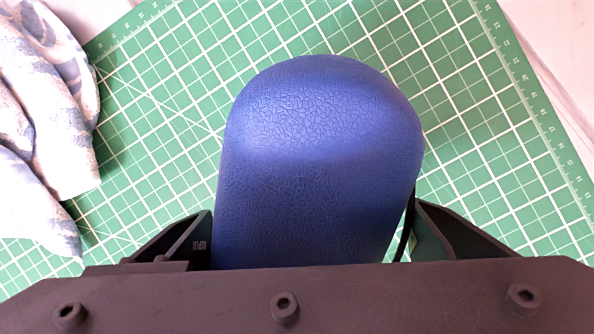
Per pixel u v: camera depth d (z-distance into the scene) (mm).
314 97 81
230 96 249
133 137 262
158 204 267
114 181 269
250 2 238
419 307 56
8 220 267
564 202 233
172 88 253
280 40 239
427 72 231
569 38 221
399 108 86
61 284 68
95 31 256
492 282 59
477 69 228
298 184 90
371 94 83
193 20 244
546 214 236
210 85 249
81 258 266
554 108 228
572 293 56
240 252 107
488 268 61
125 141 263
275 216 96
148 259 119
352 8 231
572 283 57
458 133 235
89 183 250
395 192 95
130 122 260
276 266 108
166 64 251
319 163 86
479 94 230
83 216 276
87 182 251
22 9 247
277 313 55
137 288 65
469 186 239
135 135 261
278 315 55
